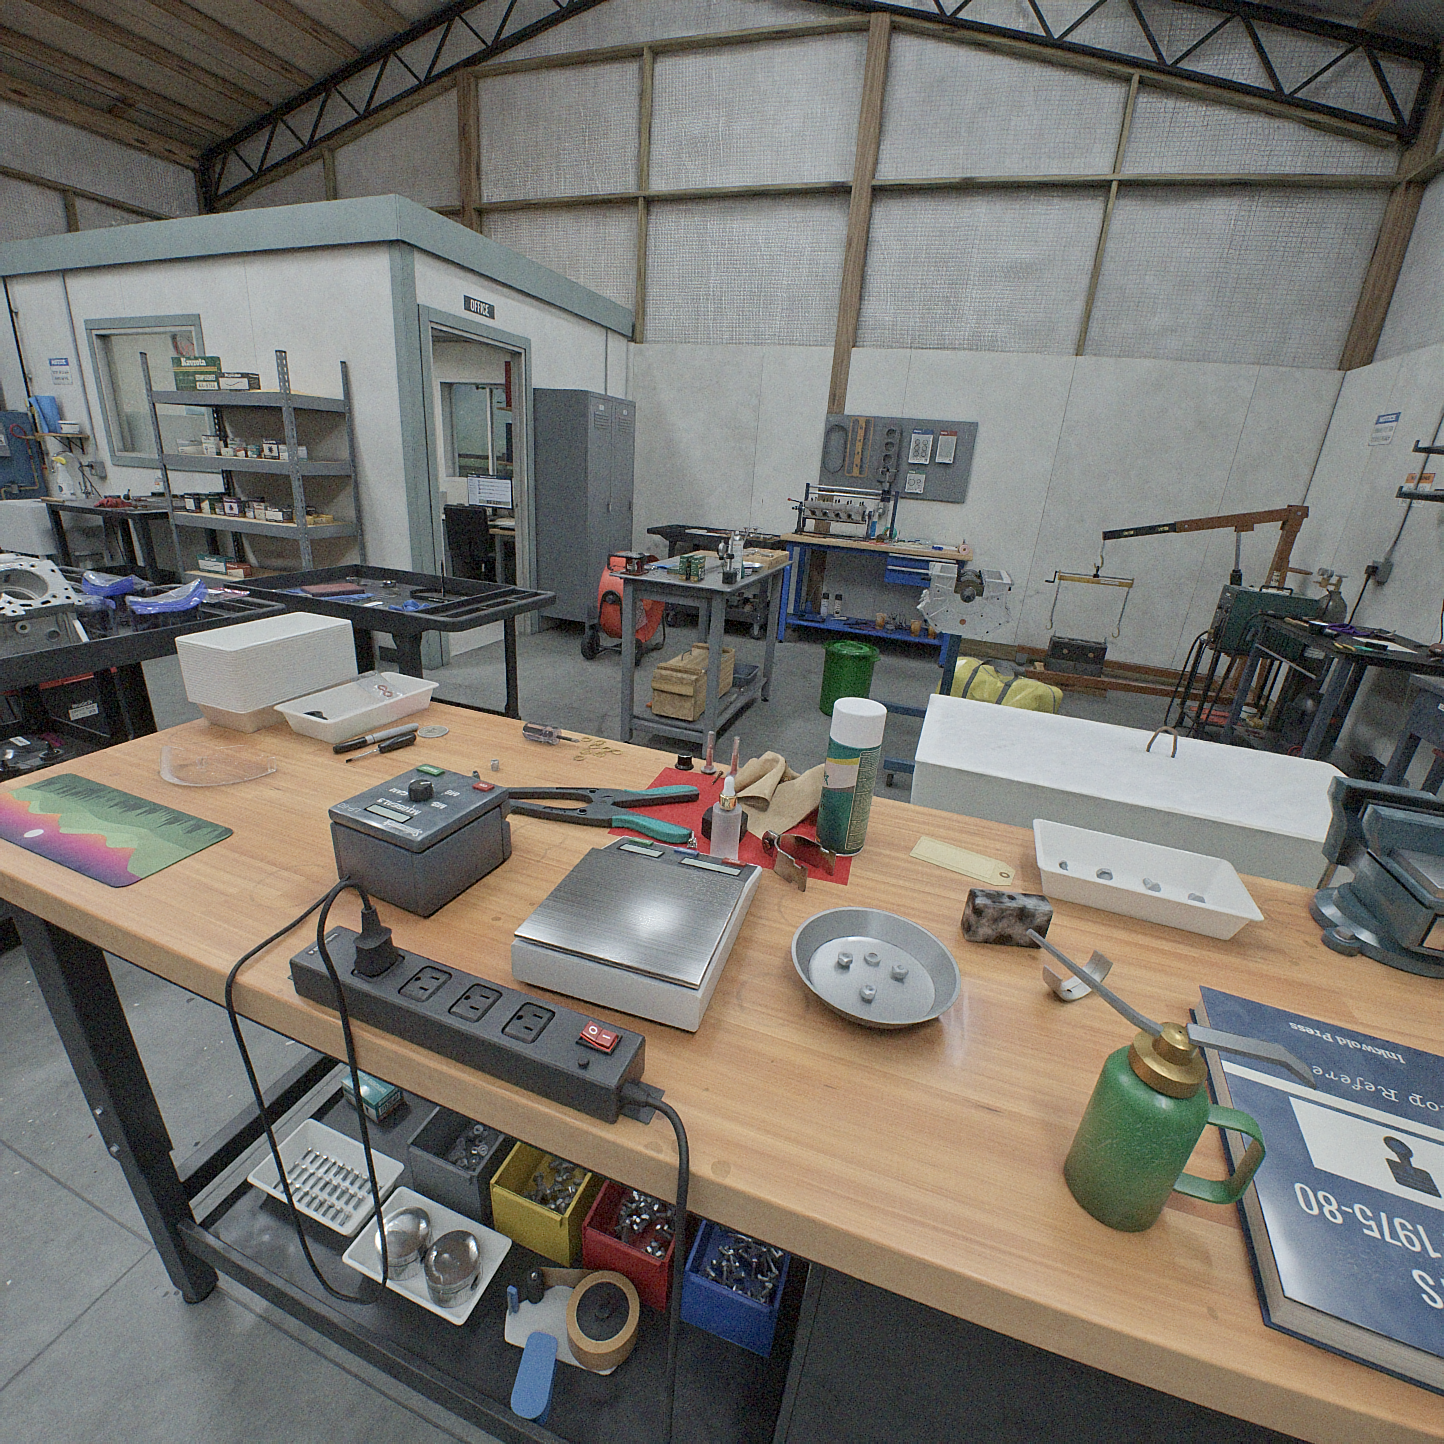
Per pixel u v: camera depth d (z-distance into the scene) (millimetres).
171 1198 982
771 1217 420
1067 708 4541
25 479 4940
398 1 5439
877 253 5149
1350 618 3733
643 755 1043
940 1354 515
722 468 5968
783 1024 555
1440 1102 475
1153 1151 382
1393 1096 479
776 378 5577
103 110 5926
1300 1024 547
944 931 686
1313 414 4465
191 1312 1054
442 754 993
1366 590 3749
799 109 4996
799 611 5990
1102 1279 381
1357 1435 327
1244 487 4735
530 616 5280
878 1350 538
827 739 3691
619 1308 929
